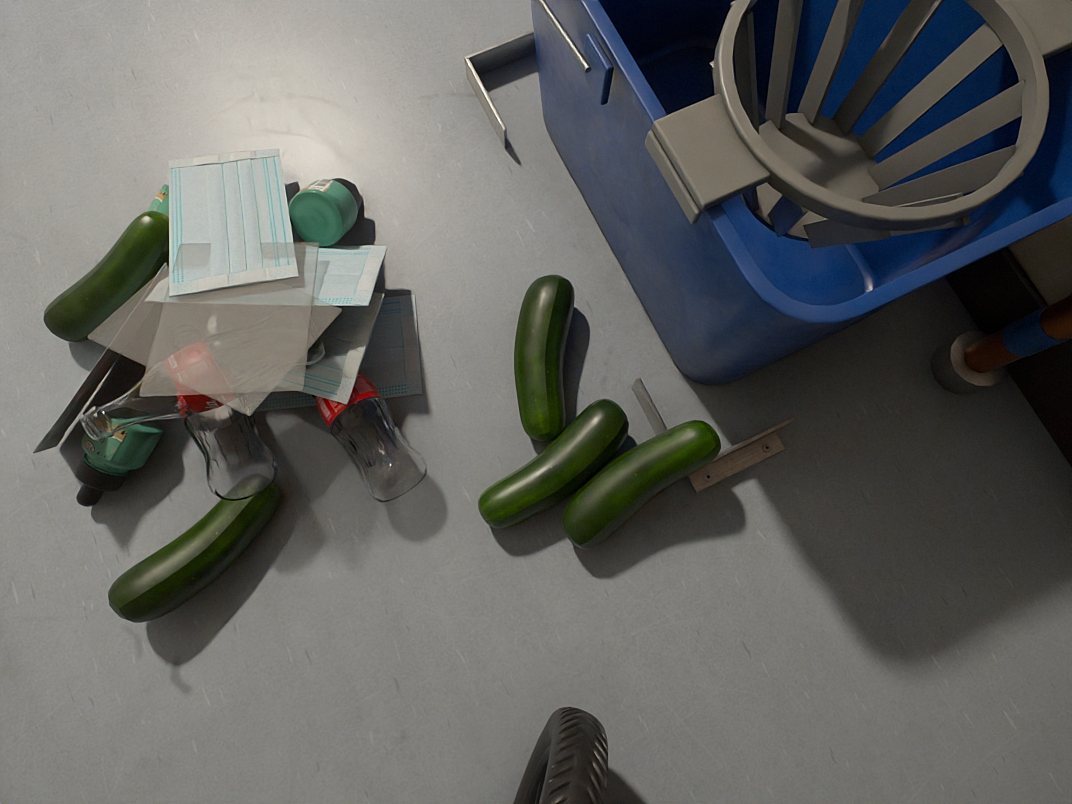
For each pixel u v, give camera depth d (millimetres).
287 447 594
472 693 548
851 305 365
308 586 566
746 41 420
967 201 367
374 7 705
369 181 657
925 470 597
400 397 606
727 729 544
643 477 533
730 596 569
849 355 621
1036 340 511
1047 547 582
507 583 569
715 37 689
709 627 563
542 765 488
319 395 559
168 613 559
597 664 555
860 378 616
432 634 558
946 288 638
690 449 523
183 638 555
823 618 566
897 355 622
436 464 592
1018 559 579
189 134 667
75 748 534
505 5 708
